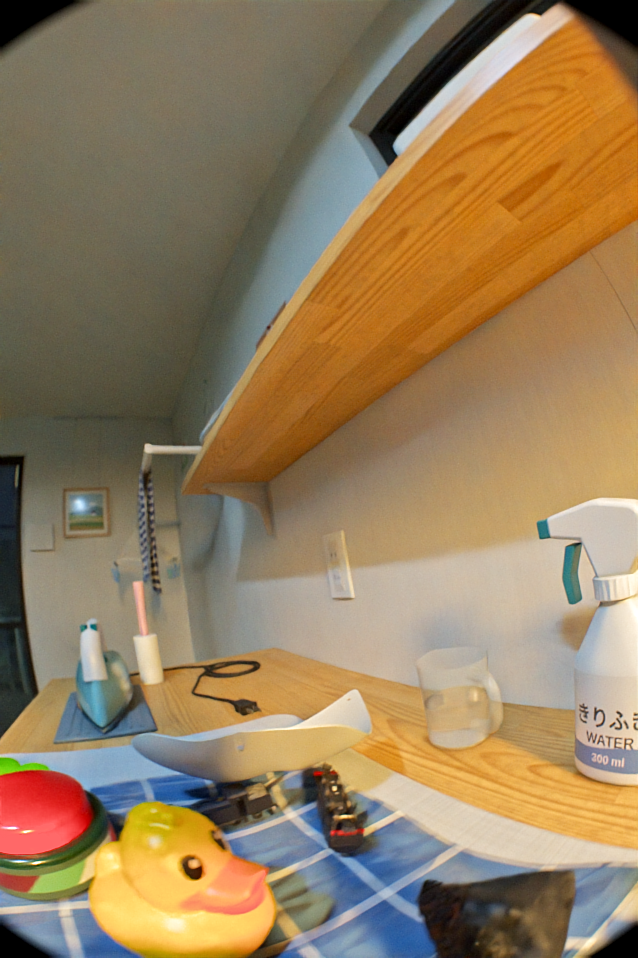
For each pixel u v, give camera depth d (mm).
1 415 1885
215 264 1296
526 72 93
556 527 225
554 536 227
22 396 1779
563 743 218
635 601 168
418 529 479
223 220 1086
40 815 97
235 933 60
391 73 421
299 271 763
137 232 1030
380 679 535
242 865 84
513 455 351
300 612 792
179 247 1161
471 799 191
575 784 161
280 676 638
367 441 572
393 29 369
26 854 75
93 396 2036
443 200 204
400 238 242
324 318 336
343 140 578
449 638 426
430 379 450
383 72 431
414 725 346
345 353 406
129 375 1929
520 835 113
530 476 334
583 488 283
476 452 394
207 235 1138
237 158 842
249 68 536
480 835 124
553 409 307
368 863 122
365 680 544
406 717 372
